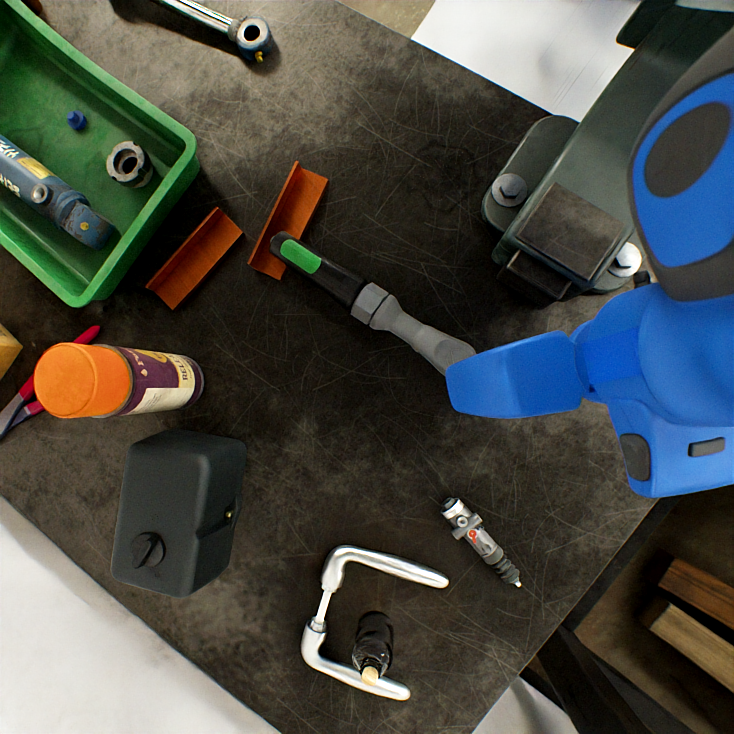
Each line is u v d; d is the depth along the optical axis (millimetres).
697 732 1258
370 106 531
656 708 1122
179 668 605
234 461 514
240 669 549
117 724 489
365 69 533
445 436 510
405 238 522
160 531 464
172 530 461
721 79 194
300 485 539
